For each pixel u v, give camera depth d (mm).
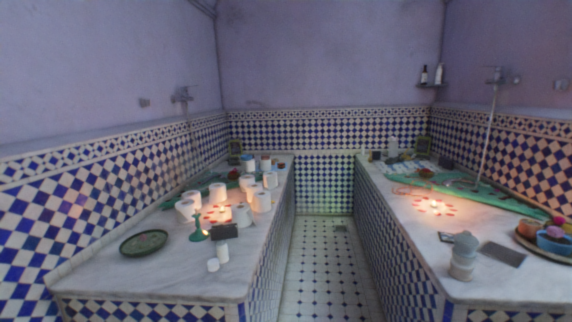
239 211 1287
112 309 949
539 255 1018
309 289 1904
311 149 2852
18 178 844
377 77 2611
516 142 1507
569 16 1236
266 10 2545
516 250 1042
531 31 1453
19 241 845
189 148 1989
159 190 1603
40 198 911
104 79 1256
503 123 1609
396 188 1769
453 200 1547
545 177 1318
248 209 1314
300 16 2530
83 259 1077
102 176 1177
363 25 2498
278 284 1703
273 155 2866
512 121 1538
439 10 2404
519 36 1539
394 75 2591
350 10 2475
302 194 3006
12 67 875
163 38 1750
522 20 1515
